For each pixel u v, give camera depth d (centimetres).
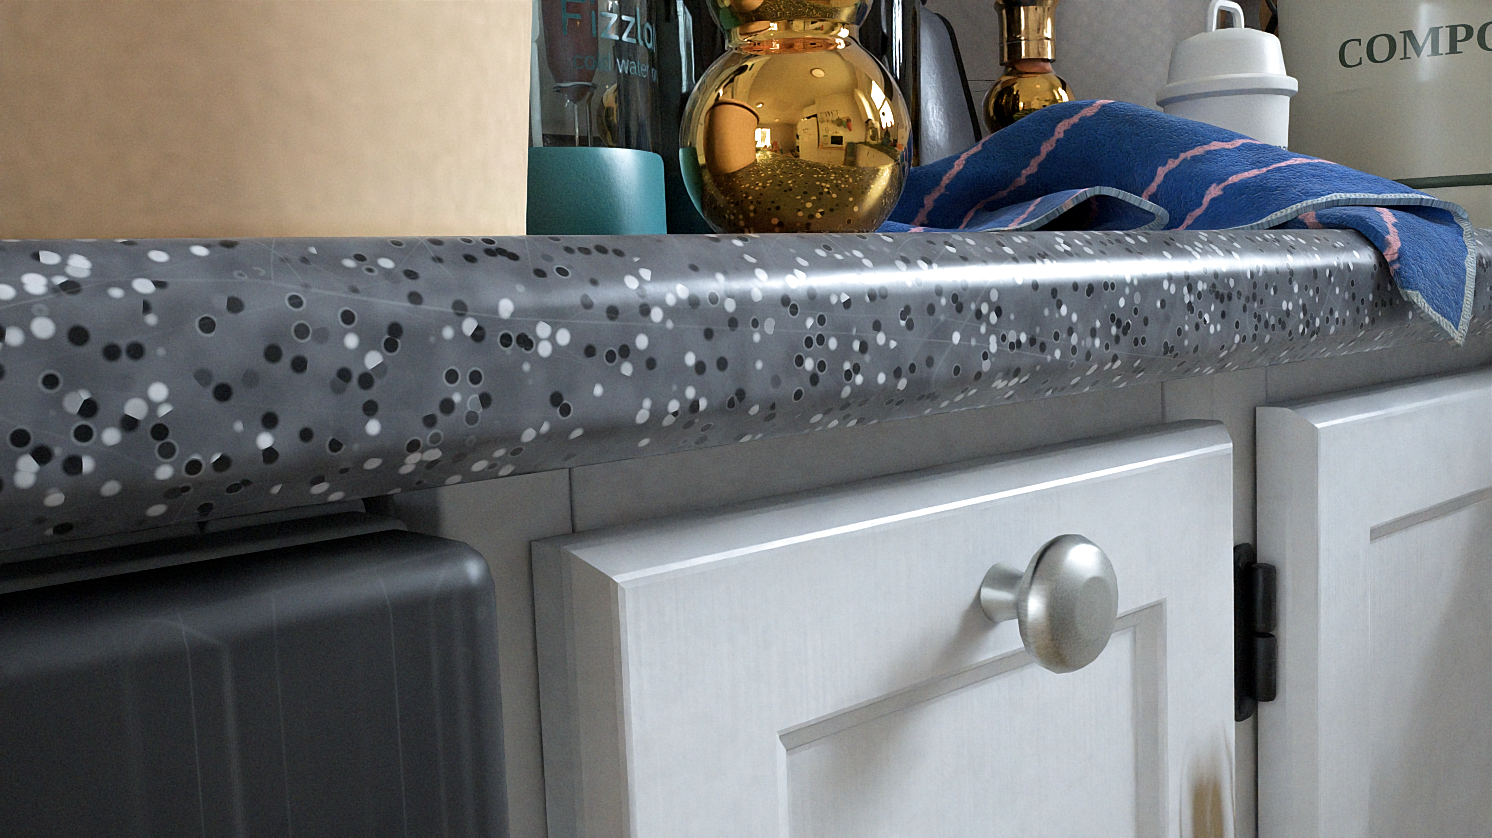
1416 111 74.1
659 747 26.4
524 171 30.9
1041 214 45.3
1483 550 56.5
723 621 27.4
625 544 26.3
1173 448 39.1
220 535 23.0
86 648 17.6
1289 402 46.4
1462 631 55.4
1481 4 72.0
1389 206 46.4
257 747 19.1
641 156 40.4
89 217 24.4
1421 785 53.2
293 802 19.5
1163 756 39.2
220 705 18.8
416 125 26.6
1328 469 45.3
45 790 17.3
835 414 26.4
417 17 26.4
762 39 35.2
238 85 24.5
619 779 25.9
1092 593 31.4
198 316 17.7
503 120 29.1
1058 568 31.0
